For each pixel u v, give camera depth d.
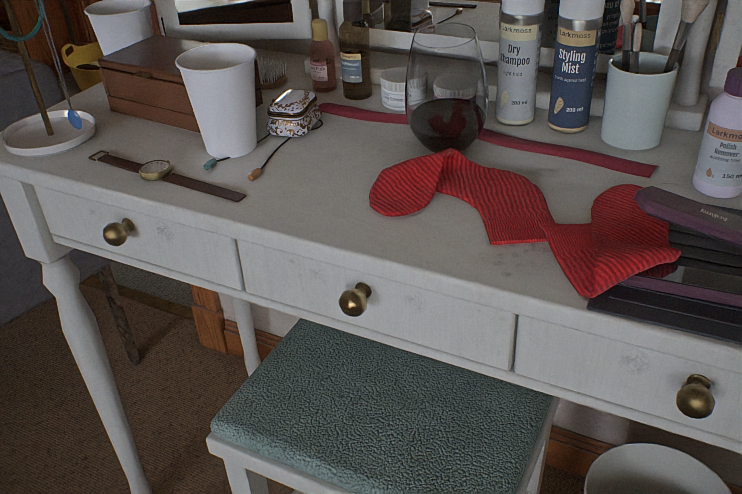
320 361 0.983
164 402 1.544
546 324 0.639
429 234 0.676
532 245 0.652
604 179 0.744
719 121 0.666
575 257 0.624
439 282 0.625
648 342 0.558
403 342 0.743
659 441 1.225
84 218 0.889
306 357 0.991
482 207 0.703
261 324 1.573
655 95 0.750
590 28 0.765
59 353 1.693
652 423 0.646
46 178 0.820
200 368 1.626
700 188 0.710
